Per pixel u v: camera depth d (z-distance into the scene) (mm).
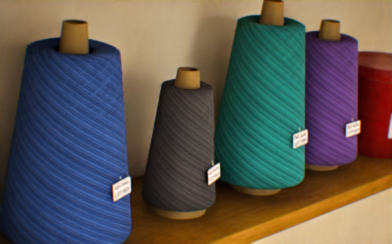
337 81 1299
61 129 960
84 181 973
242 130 1197
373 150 1412
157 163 1130
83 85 956
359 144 1418
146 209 1162
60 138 961
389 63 1424
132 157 1253
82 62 952
